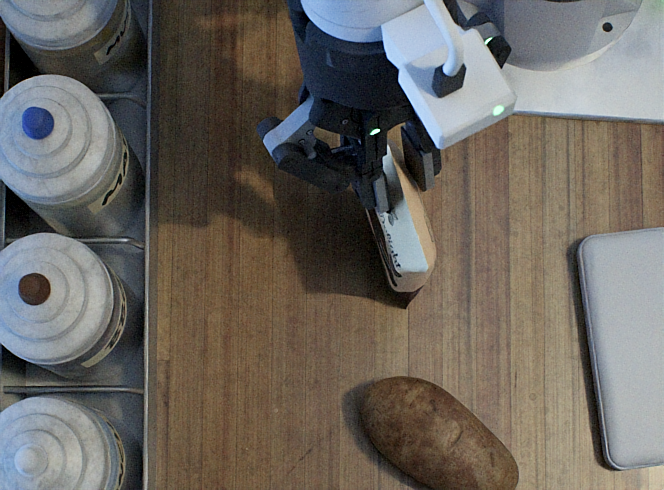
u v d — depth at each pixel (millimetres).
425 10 640
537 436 950
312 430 953
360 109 723
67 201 842
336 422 954
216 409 956
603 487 945
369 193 798
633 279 941
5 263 819
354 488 947
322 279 968
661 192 974
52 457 784
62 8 830
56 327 803
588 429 951
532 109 974
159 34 991
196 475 950
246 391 957
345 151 774
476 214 973
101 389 893
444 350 960
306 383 958
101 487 808
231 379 959
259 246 972
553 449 949
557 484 946
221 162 981
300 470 949
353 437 952
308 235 972
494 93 611
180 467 950
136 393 907
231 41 993
